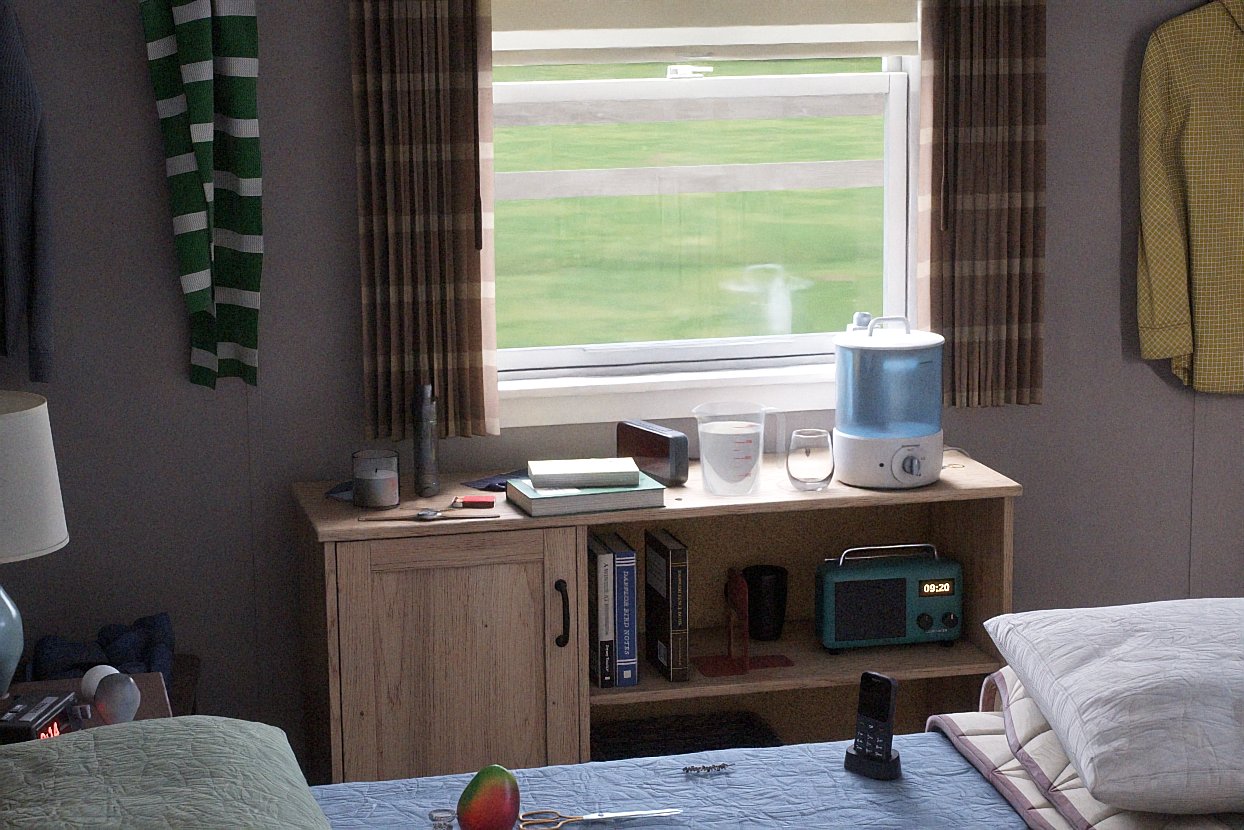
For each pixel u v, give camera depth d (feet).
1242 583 16.798
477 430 15.106
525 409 15.413
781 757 11.215
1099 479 16.425
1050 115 15.909
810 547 15.979
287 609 15.328
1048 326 16.156
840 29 15.572
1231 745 9.647
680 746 15.767
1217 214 15.864
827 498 14.593
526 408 15.414
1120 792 9.494
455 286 14.937
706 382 15.581
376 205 14.719
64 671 13.923
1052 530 16.411
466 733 14.400
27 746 10.090
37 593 14.961
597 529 15.632
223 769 9.650
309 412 15.149
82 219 14.645
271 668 15.369
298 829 9.310
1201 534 16.654
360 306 15.108
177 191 14.399
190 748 9.831
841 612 15.189
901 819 10.426
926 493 14.726
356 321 15.119
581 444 15.575
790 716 16.149
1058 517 16.405
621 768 11.109
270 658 15.347
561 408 15.465
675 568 14.644
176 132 14.374
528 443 15.496
